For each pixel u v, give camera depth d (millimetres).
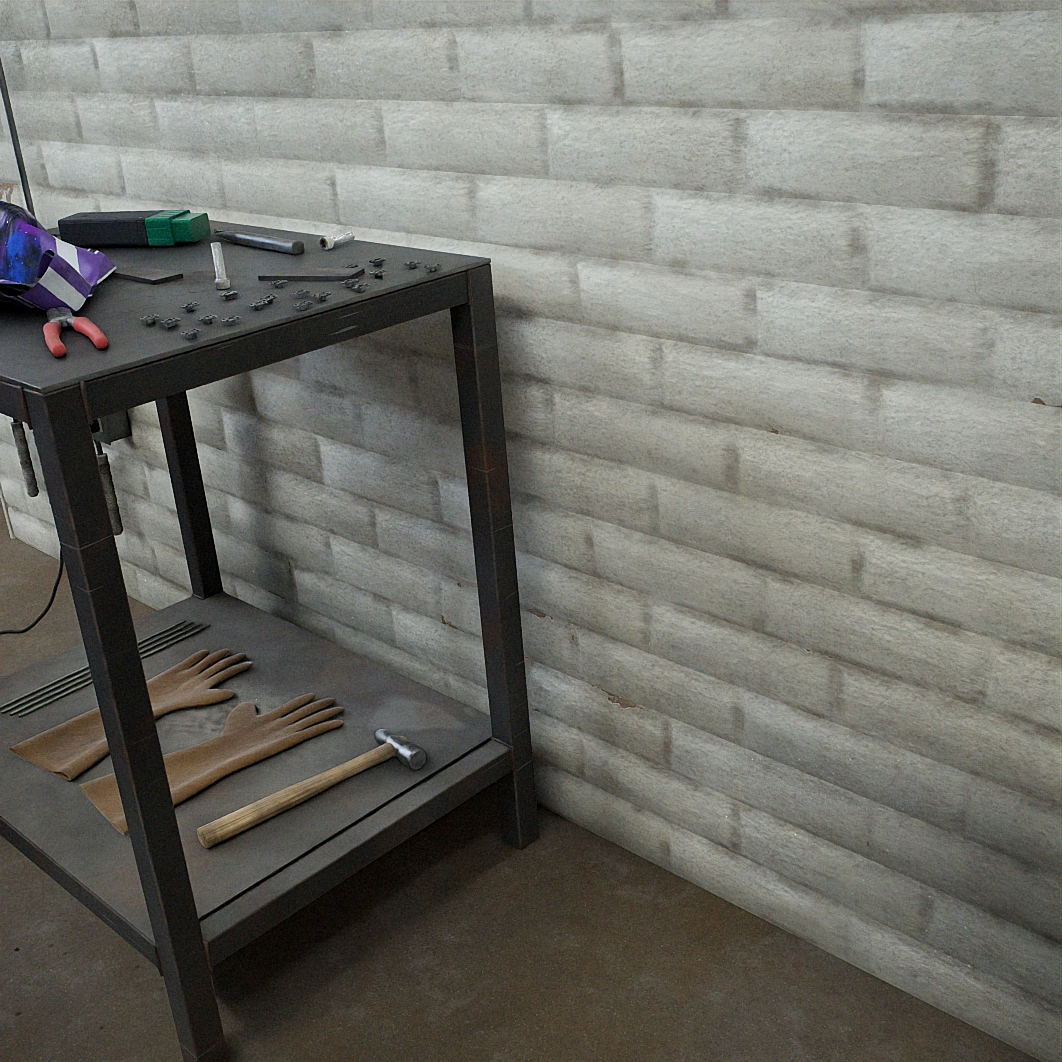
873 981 1592
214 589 2307
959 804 1419
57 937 1775
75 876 1605
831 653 1472
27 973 1714
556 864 1840
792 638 1504
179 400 2167
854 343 1309
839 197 1271
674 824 1767
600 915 1737
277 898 1547
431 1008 1605
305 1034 1580
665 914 1729
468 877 1828
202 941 1477
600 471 1627
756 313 1385
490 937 1713
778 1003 1571
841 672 1472
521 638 1762
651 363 1512
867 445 1345
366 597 2106
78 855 1644
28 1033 1615
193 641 2153
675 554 1586
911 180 1208
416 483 1899
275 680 2015
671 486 1555
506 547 1697
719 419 1471
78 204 2318
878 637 1412
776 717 1558
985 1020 1493
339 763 1791
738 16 1281
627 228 1462
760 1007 1567
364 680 1995
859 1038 1512
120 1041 1592
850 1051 1496
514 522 1776
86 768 1814
